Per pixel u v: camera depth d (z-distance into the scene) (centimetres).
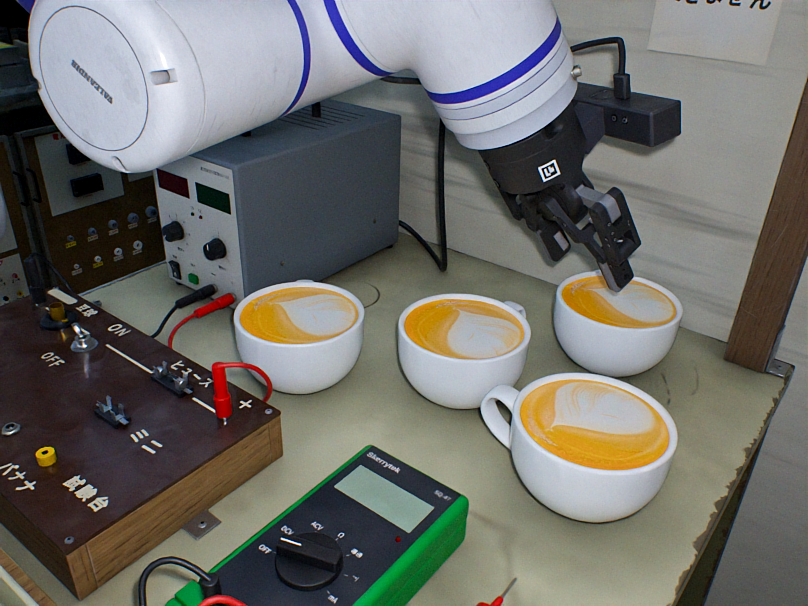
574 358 62.0
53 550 41.0
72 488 43.8
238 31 37.6
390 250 85.0
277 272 70.4
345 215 76.0
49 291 65.4
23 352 56.7
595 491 43.6
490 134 47.8
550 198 54.1
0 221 89.4
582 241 54.2
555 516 48.5
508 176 51.5
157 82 34.0
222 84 36.7
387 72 48.0
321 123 74.3
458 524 44.1
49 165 169.8
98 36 33.9
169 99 34.1
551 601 42.5
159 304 72.3
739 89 60.2
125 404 51.2
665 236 69.1
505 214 79.7
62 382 53.3
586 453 44.8
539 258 79.1
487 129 47.2
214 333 67.8
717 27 59.3
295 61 42.3
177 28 33.9
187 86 34.4
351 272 79.7
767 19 56.8
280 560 39.1
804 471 69.4
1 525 46.6
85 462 45.9
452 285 77.6
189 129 35.9
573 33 67.2
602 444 45.6
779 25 56.7
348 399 59.3
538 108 46.5
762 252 60.0
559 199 53.4
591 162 71.0
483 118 46.6
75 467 45.5
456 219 84.3
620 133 52.8
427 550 41.5
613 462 44.1
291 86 43.0
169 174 68.3
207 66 35.5
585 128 53.5
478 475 51.8
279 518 42.5
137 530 43.5
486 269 81.2
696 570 77.1
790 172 56.4
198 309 66.3
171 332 64.2
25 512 42.0
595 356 59.8
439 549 43.0
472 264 82.3
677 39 61.5
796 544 72.9
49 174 170.5
